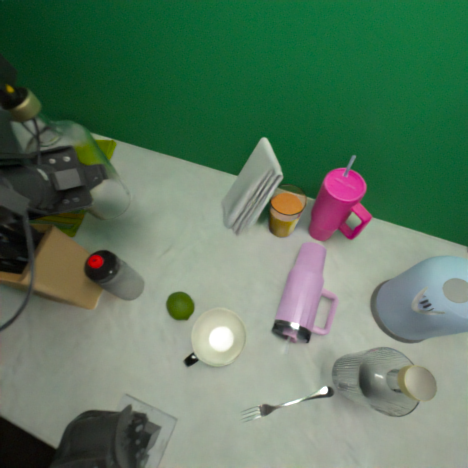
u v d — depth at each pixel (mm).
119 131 888
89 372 621
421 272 508
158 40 554
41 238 500
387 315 610
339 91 509
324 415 578
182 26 511
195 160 873
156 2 489
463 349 630
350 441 557
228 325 652
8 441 1158
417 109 483
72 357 636
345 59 457
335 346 638
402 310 552
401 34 398
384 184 665
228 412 583
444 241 753
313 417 576
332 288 700
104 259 546
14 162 311
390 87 468
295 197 689
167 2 482
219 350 632
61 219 787
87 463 378
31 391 605
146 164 891
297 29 445
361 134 570
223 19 473
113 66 658
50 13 589
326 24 423
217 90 609
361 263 728
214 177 862
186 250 753
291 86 536
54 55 697
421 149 547
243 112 636
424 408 579
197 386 606
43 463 1124
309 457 546
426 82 441
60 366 628
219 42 512
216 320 651
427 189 628
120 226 790
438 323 485
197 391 602
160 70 618
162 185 852
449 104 456
